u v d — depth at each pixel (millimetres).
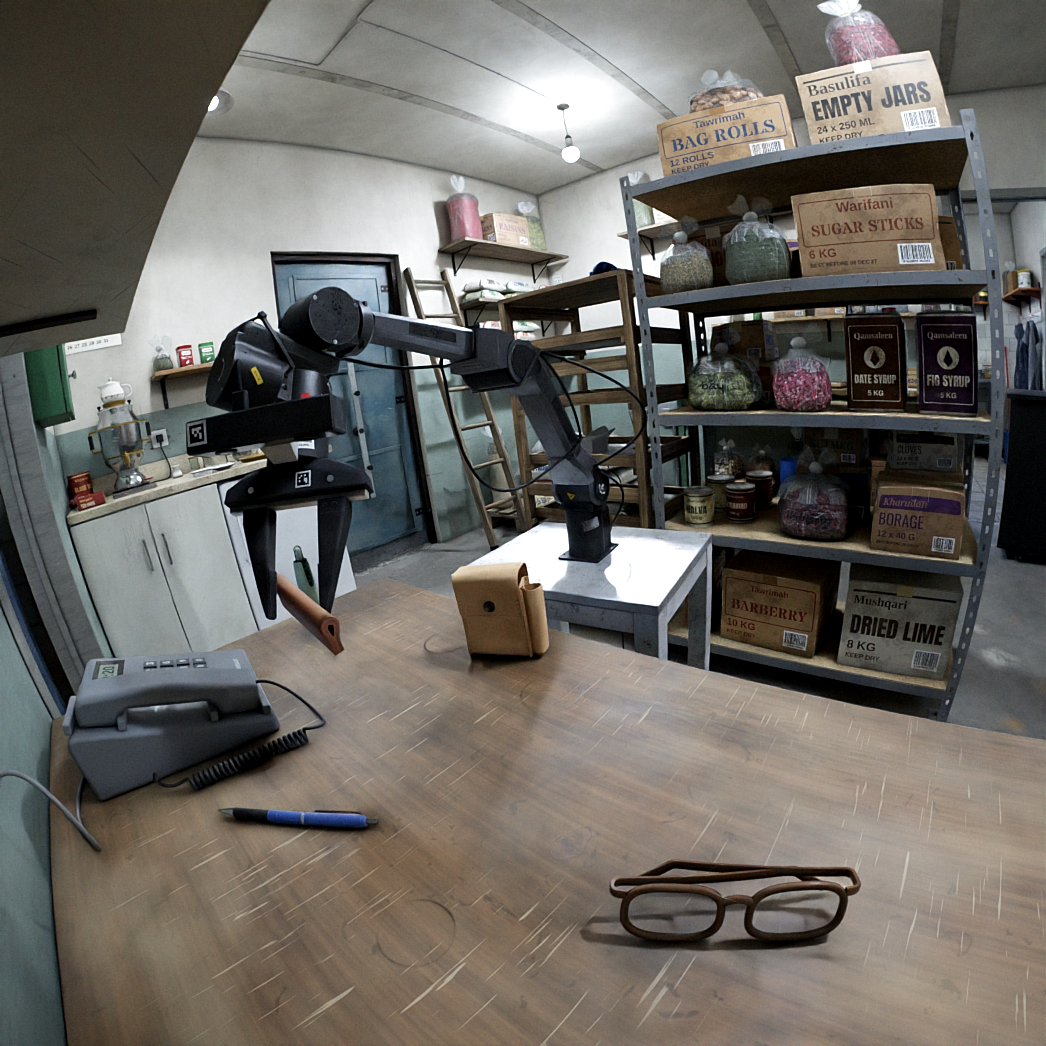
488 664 509
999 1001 103
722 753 333
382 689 481
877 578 1213
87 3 69
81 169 150
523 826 297
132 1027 134
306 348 389
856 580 1239
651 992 171
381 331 454
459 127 2496
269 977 183
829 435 1374
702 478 3753
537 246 3616
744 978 167
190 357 2013
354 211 2671
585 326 4036
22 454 973
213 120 1754
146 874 241
